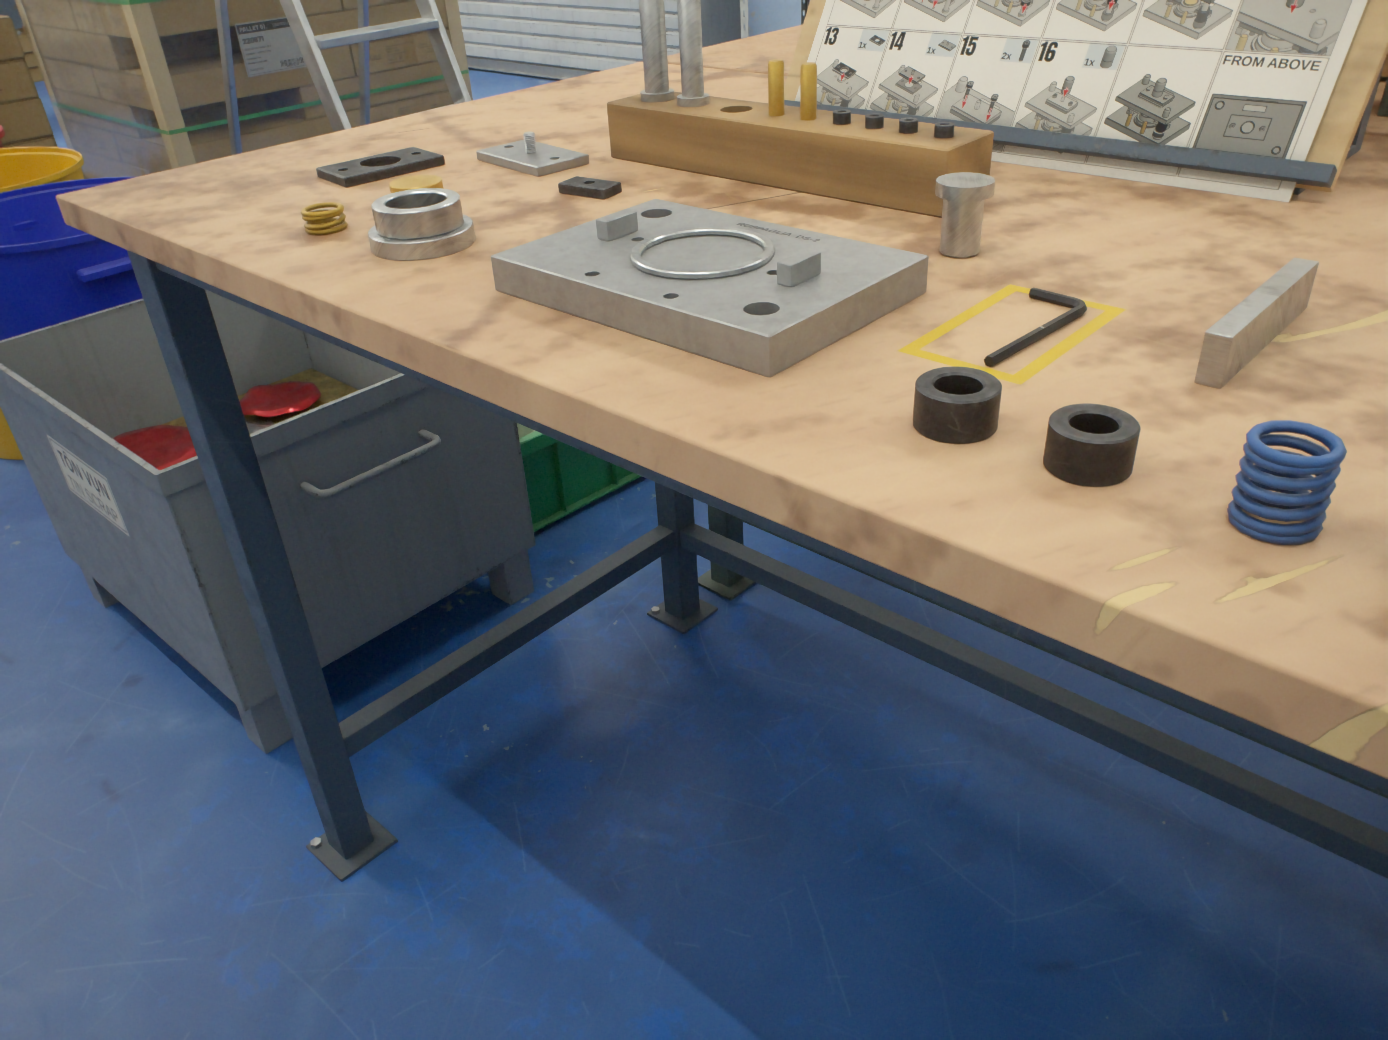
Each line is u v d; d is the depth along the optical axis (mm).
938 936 1160
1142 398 475
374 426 1396
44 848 1331
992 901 1195
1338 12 693
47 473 1581
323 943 1192
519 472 1617
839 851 1264
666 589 1643
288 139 3408
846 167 746
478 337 575
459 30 3725
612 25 5343
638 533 1877
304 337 1932
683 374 521
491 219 764
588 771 1395
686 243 624
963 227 632
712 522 1673
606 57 5470
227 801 1383
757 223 651
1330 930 1143
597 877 1250
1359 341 514
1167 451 433
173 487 1217
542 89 1184
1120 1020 1069
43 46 3486
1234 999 1082
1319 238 640
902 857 1252
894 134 730
